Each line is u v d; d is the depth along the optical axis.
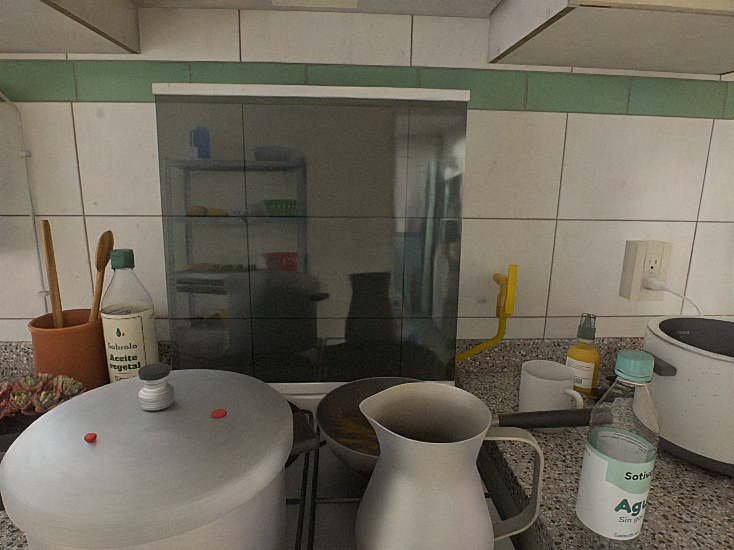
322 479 0.654
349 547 0.534
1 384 0.665
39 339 0.720
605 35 0.627
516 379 0.902
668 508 0.547
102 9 0.637
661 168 0.873
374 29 0.785
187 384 0.448
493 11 0.770
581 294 0.923
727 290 0.941
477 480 0.415
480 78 0.815
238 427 0.384
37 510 0.298
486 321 0.923
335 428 0.712
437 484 0.386
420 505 0.388
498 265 0.898
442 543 0.385
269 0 0.721
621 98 0.838
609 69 0.824
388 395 0.458
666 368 0.612
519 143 0.846
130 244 0.844
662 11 0.531
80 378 0.744
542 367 0.764
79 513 0.294
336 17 0.777
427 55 0.800
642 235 0.902
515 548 0.501
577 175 0.866
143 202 0.828
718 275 0.932
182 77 0.784
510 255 0.895
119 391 0.433
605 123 0.846
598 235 0.896
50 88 0.774
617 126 0.849
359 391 0.782
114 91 0.782
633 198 0.883
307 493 0.625
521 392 0.731
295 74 0.794
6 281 0.845
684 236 0.908
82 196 0.820
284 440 0.390
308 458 0.657
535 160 0.855
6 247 0.831
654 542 0.495
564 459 0.645
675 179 0.880
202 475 0.331
